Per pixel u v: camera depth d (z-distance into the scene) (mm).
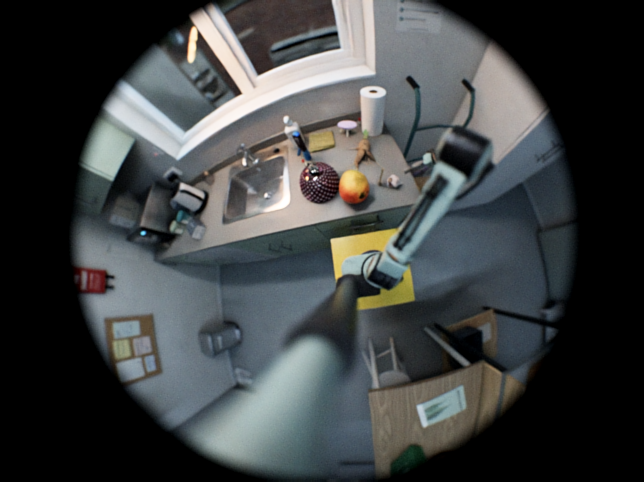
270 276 1562
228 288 1649
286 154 759
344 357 77
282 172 905
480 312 969
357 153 629
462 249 1180
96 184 274
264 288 1543
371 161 636
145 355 548
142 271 784
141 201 694
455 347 762
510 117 299
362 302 592
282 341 1349
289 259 1562
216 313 1492
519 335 721
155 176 720
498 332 836
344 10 249
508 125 328
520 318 522
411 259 247
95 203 321
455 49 270
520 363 239
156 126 493
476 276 1075
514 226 1037
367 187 519
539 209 887
